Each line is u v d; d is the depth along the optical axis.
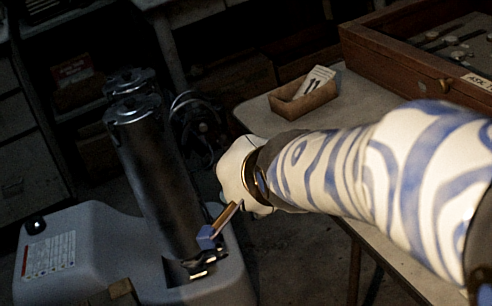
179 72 2.305
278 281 1.873
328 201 0.387
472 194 0.231
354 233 0.857
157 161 1.474
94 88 2.524
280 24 3.195
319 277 1.843
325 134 0.417
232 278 1.659
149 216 1.566
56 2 2.343
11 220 2.286
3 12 2.308
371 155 0.297
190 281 1.791
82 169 2.821
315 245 1.974
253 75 2.577
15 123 2.144
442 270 0.250
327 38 3.024
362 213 0.335
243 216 2.206
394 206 0.276
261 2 3.100
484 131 0.254
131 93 1.576
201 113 1.742
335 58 2.732
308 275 1.862
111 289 1.226
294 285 1.840
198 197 1.804
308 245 1.983
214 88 2.535
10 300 2.092
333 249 1.936
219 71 2.600
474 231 0.222
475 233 0.220
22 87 2.123
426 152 0.265
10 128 2.143
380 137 0.296
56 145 2.429
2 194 2.229
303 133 0.511
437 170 0.253
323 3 3.024
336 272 1.842
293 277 1.871
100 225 1.784
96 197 2.571
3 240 2.455
